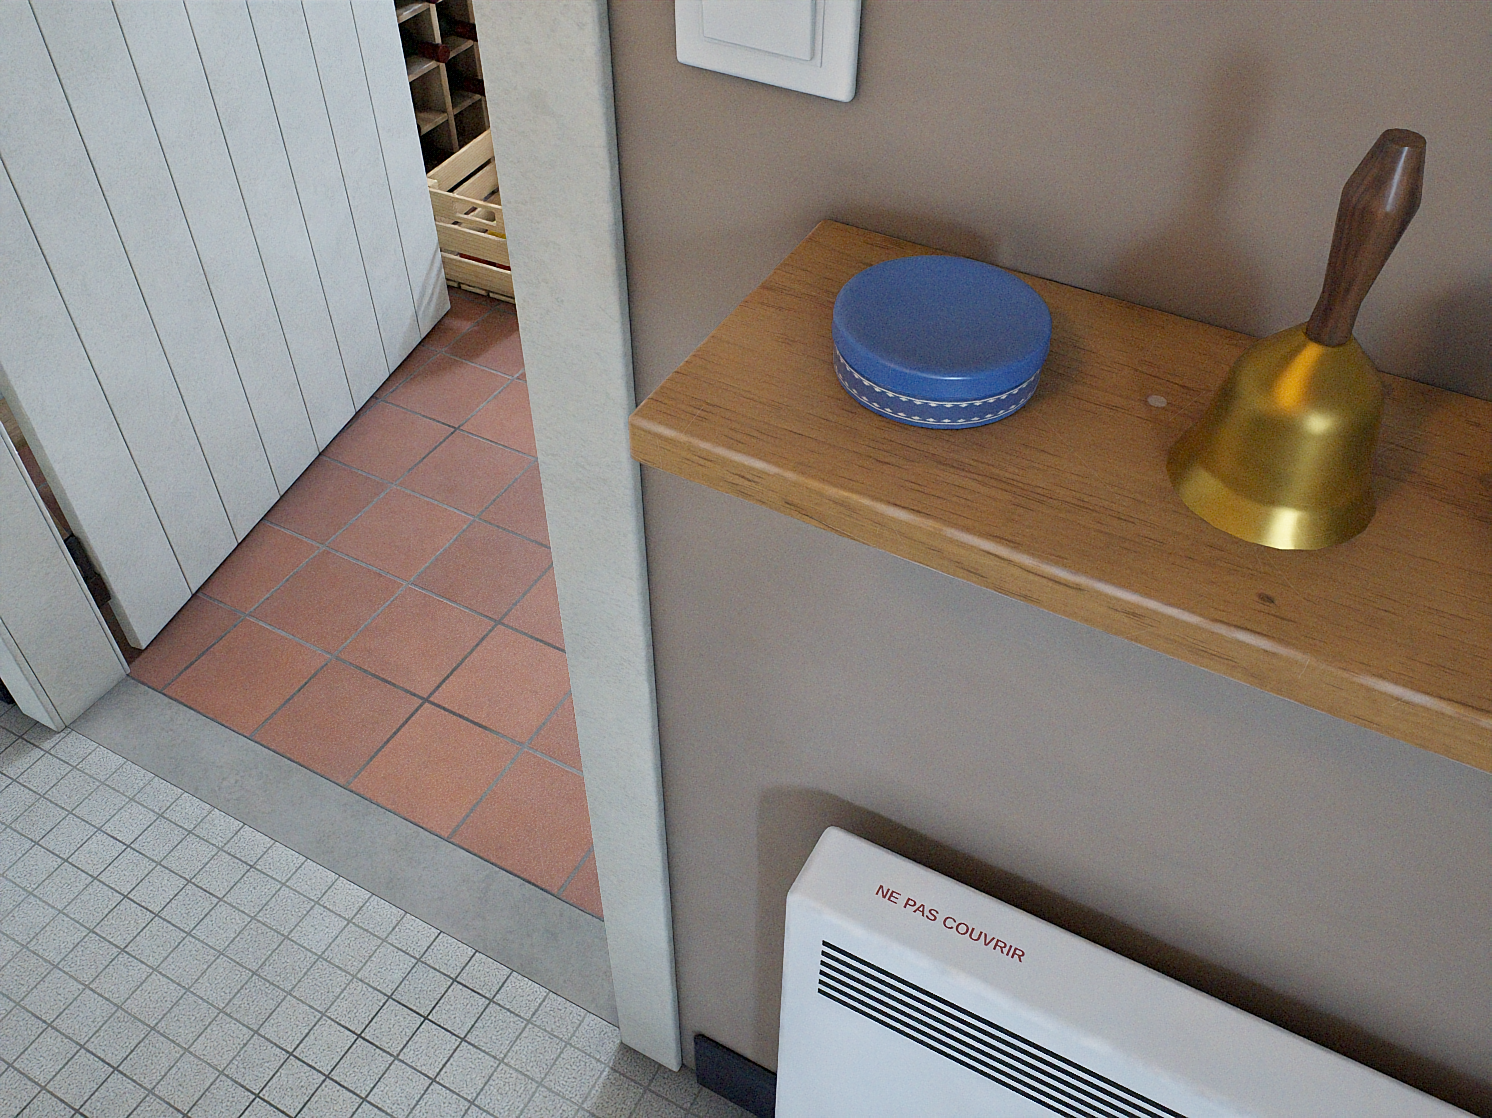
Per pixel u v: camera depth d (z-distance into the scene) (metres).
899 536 0.442
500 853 1.515
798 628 0.778
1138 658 0.657
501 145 0.631
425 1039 1.351
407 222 2.118
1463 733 0.379
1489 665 0.388
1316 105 0.449
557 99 0.596
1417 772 0.615
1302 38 0.437
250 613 1.790
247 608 1.797
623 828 1.034
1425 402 0.481
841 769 0.851
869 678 0.775
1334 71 0.439
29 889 1.476
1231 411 0.420
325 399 2.007
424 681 1.704
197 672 1.712
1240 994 0.794
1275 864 0.704
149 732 1.640
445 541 1.897
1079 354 0.502
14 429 1.715
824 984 0.849
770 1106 1.259
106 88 1.446
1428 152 0.441
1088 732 0.710
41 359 1.446
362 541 1.896
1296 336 0.406
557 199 0.635
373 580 1.838
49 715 1.613
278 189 1.778
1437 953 0.686
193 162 1.606
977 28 0.490
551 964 1.414
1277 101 0.454
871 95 0.530
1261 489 0.419
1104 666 0.672
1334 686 0.391
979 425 0.468
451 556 1.874
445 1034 1.356
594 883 1.487
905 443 0.462
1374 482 0.448
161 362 1.634
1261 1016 0.798
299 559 1.868
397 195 2.070
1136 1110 0.757
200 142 1.610
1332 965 0.734
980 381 0.451
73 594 1.580
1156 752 0.694
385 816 1.551
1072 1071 0.764
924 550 0.440
